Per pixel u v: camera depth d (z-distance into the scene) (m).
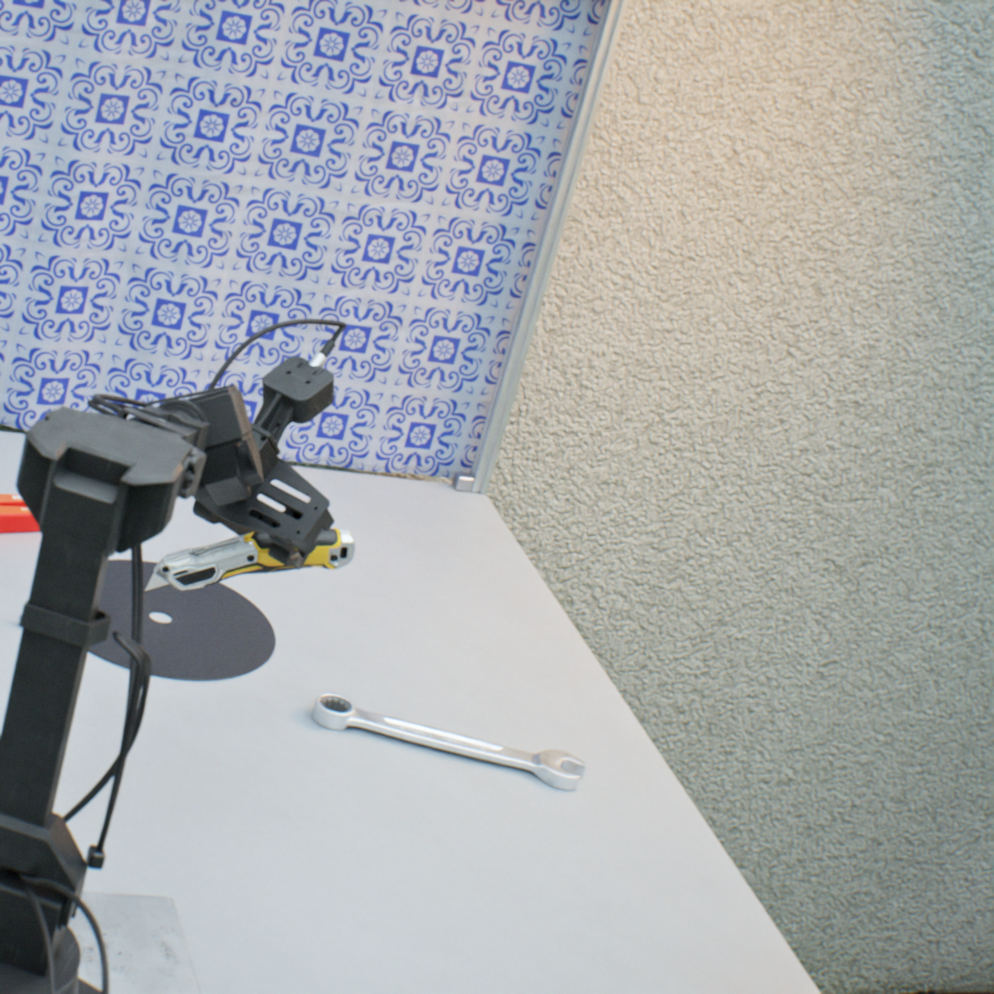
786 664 2.952
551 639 2.263
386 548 2.381
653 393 2.731
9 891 1.401
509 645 2.229
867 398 2.810
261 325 2.475
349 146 2.404
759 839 3.069
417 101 2.405
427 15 2.367
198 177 2.383
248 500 1.738
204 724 1.946
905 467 2.868
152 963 1.589
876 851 3.133
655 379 2.723
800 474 2.832
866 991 3.247
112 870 1.704
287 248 2.443
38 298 2.399
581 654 2.246
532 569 2.416
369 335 2.505
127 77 2.328
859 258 2.723
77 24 2.291
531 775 1.991
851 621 2.950
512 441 2.711
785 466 2.821
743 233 2.670
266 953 1.647
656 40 2.541
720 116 2.599
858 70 2.618
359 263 2.465
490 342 2.546
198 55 2.334
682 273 2.672
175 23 2.319
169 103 2.352
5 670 1.954
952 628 2.998
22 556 2.168
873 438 2.837
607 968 1.727
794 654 2.949
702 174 2.625
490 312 2.530
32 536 2.213
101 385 2.468
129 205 2.391
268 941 1.662
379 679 2.099
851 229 2.703
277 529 1.717
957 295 2.780
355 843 1.820
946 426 2.857
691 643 2.900
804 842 3.092
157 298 2.431
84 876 1.412
